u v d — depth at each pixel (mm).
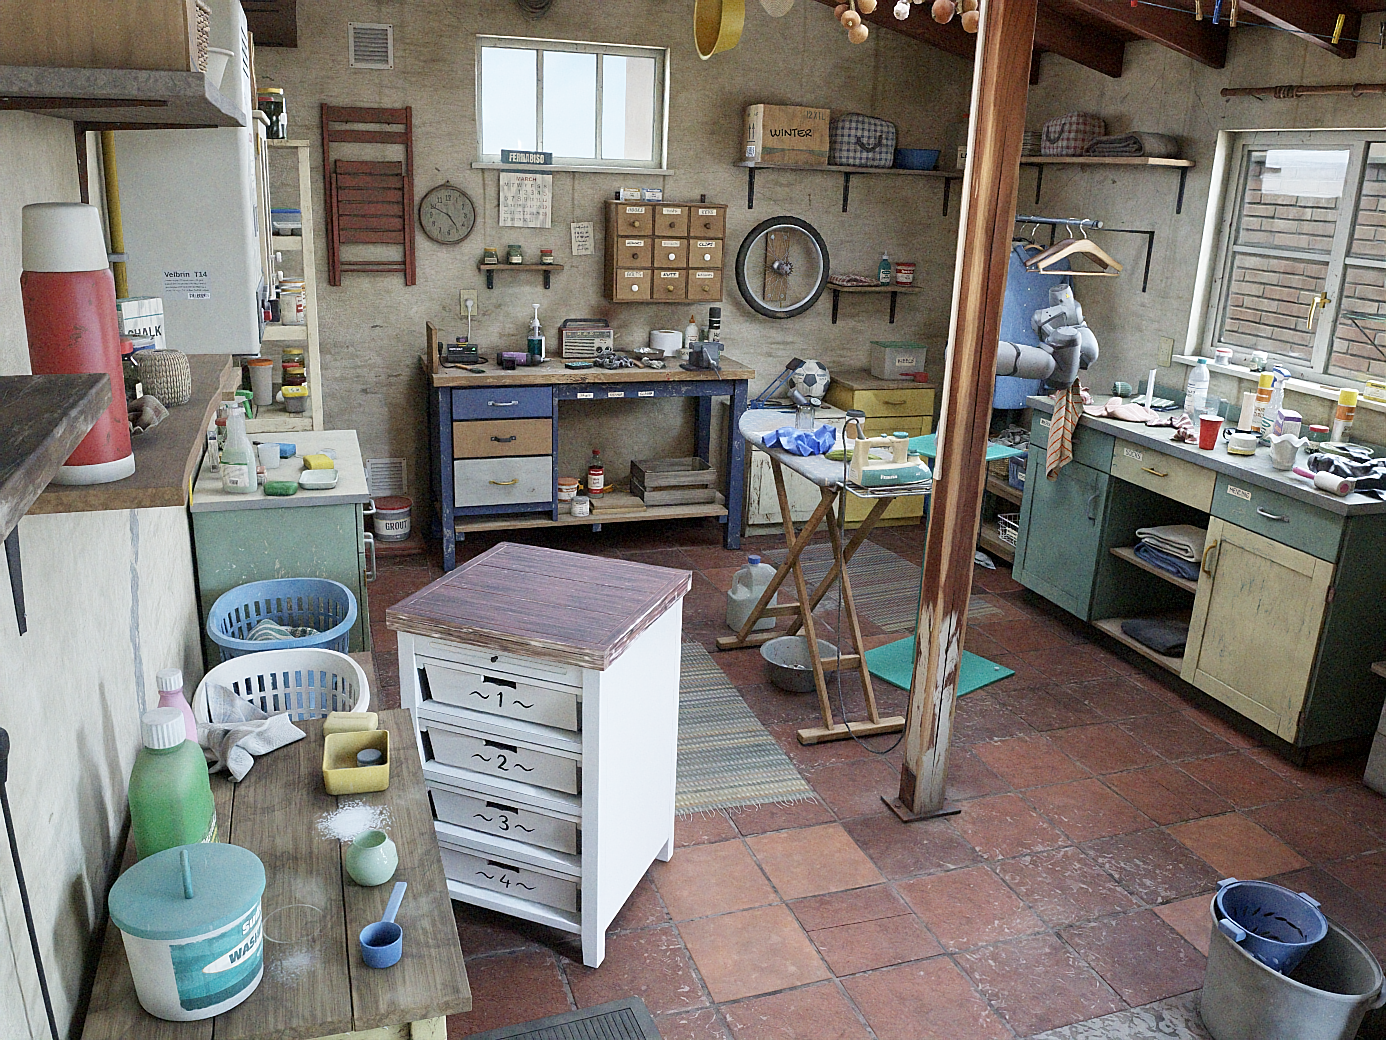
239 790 1758
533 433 4825
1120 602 4358
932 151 5401
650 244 5148
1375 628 3359
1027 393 5152
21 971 1101
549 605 2440
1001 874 2881
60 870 1294
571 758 2346
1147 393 4307
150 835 1396
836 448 3625
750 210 5444
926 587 2990
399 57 4724
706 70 5169
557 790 2430
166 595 2352
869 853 2955
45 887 1222
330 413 5080
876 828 3072
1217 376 4348
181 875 1305
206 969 1251
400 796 1765
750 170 5382
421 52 4746
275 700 2536
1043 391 5224
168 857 1336
